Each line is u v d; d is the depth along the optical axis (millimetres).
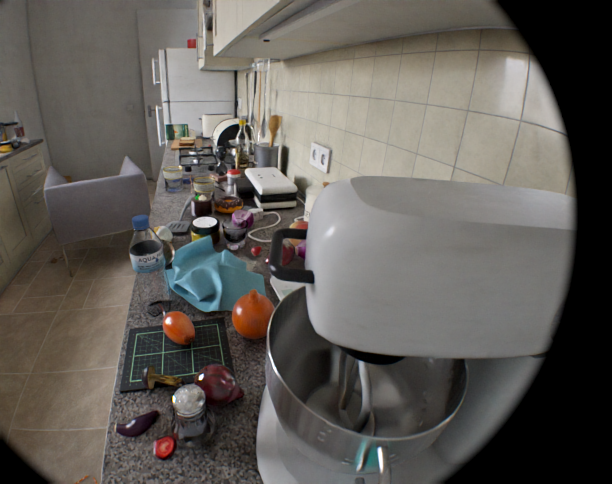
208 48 1734
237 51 1030
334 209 205
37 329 1628
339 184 241
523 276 163
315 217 231
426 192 217
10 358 1415
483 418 246
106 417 1186
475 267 166
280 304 331
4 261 1899
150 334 518
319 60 954
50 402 1219
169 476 311
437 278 172
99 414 1196
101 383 1342
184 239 847
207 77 2362
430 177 546
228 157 1773
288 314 359
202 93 2408
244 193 1095
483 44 392
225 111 2508
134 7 3374
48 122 3717
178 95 2375
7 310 1751
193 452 340
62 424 1130
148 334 518
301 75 1113
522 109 350
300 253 717
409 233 171
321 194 247
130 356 472
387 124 657
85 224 2018
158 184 1306
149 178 4334
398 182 238
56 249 2478
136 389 417
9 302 1823
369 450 201
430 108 526
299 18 446
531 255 158
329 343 400
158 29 3423
